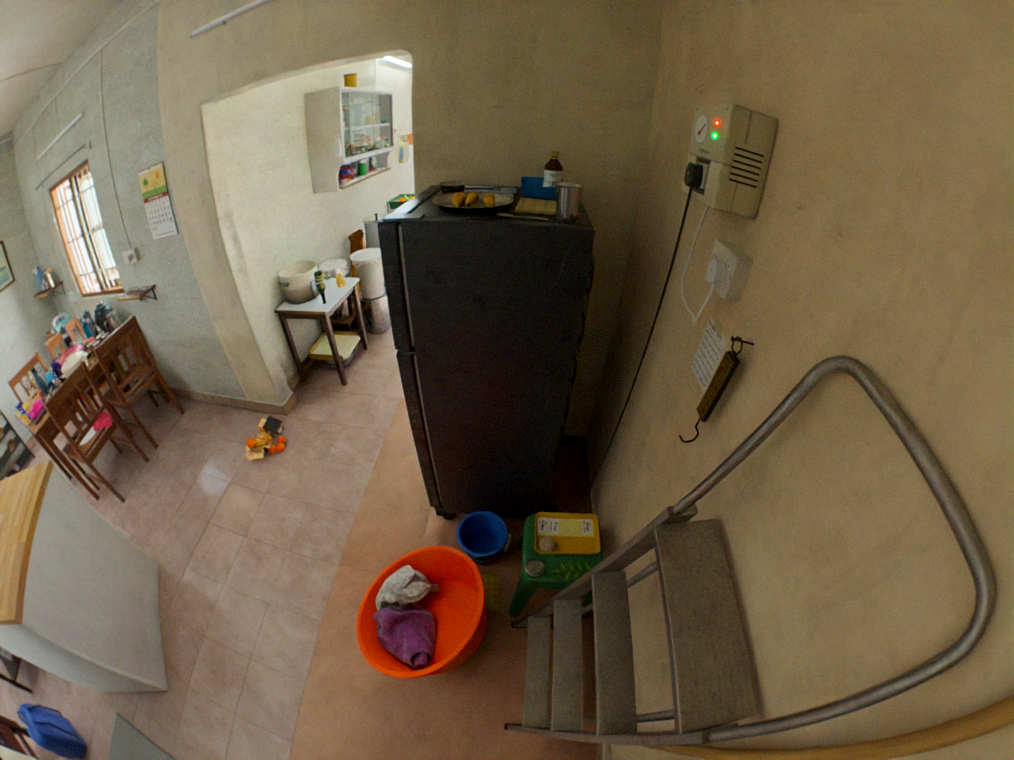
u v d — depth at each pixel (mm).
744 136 462
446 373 1126
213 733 632
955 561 132
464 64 1011
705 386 754
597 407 1909
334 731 847
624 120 1114
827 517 342
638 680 786
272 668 998
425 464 1434
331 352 2565
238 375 2029
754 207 537
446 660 844
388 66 3008
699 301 807
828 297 381
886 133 221
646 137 1145
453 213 892
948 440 179
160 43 694
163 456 1760
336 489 1827
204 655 922
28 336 1318
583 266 886
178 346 1903
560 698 726
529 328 1009
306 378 2532
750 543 503
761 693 333
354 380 2566
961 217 149
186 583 1174
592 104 1088
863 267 310
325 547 1543
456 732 937
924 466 194
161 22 614
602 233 1405
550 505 1753
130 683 533
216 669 893
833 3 201
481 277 920
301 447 2028
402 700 1022
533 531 1281
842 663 222
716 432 689
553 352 1055
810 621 308
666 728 544
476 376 1127
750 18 407
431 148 1218
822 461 374
